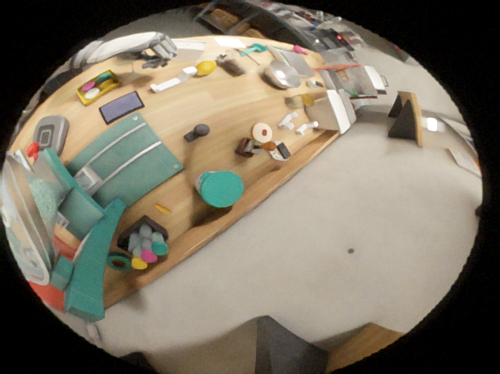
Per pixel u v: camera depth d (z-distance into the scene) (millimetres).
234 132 350
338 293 119
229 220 331
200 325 133
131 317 150
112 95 154
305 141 511
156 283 255
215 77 259
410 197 157
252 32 455
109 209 172
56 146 103
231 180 303
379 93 317
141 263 221
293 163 430
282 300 147
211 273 241
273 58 302
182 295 207
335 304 105
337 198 266
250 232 300
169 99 234
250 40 217
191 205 352
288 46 293
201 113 288
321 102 373
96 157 186
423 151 186
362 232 179
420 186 150
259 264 223
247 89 318
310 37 285
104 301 186
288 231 259
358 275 126
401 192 179
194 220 369
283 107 405
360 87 372
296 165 412
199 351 70
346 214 225
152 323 137
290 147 475
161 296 214
